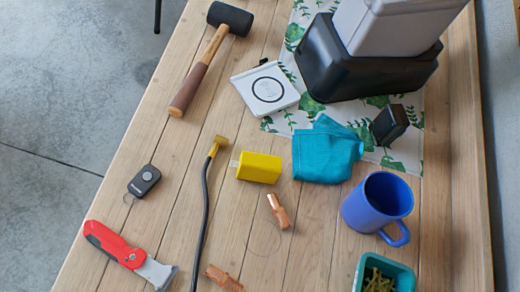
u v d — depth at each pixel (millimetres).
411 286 588
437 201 701
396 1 609
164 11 2196
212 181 709
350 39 706
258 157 668
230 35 892
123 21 2148
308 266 637
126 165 720
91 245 645
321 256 646
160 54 2036
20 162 1702
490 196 673
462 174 692
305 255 646
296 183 711
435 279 633
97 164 1708
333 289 621
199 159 730
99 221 666
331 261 644
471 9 856
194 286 600
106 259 634
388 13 631
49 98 1877
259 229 666
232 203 688
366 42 688
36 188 1644
